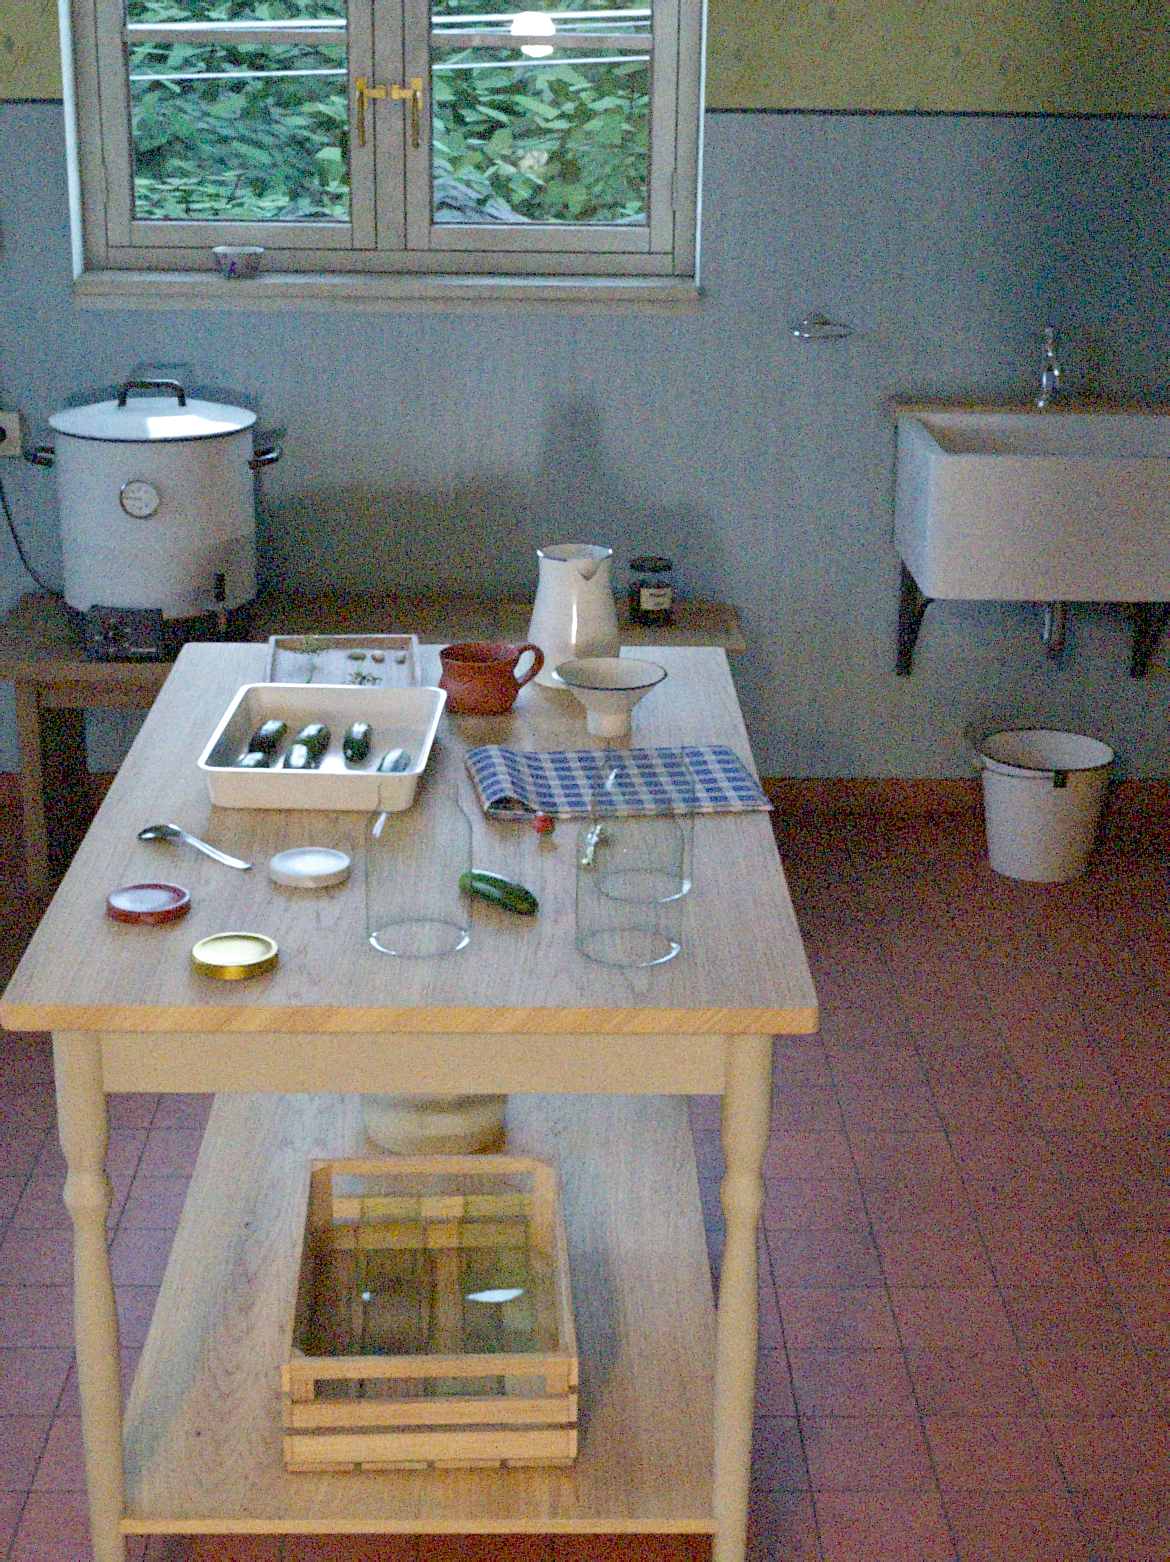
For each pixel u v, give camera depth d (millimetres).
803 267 4614
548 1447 2460
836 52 4485
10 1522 2691
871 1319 3120
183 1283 2799
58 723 4569
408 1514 2391
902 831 4874
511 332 4642
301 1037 2210
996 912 4465
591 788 2703
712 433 4715
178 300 4610
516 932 2316
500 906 2368
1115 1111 3696
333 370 4659
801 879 4611
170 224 4690
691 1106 3692
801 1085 3766
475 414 4693
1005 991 4122
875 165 4554
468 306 4626
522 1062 2223
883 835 4850
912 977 4173
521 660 3212
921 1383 2981
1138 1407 2938
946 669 4884
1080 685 4901
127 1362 3000
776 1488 2772
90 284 4567
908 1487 2777
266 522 4755
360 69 4602
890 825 4907
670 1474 2460
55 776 4543
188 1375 2619
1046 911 4473
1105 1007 4065
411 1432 2447
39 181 4531
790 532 4784
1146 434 4591
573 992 2184
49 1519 2697
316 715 2918
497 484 4740
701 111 4569
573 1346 2447
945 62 4495
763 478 4747
